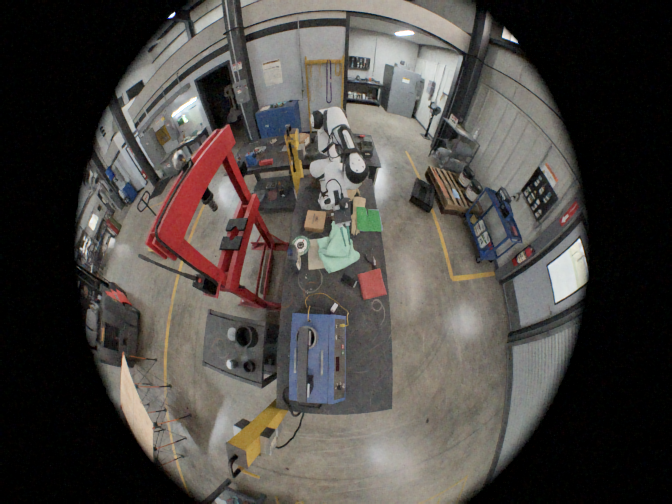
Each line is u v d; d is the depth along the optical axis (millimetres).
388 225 2309
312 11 1078
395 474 749
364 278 1030
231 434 973
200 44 932
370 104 5020
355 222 1213
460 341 1509
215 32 881
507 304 1593
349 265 1082
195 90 1838
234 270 1061
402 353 1538
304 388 510
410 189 2689
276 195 2296
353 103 4963
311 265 1080
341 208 656
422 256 2082
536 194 865
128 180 2759
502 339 1364
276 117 2654
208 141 747
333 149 917
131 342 888
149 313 1495
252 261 2046
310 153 1575
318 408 621
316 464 911
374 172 1682
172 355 1297
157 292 1706
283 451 976
